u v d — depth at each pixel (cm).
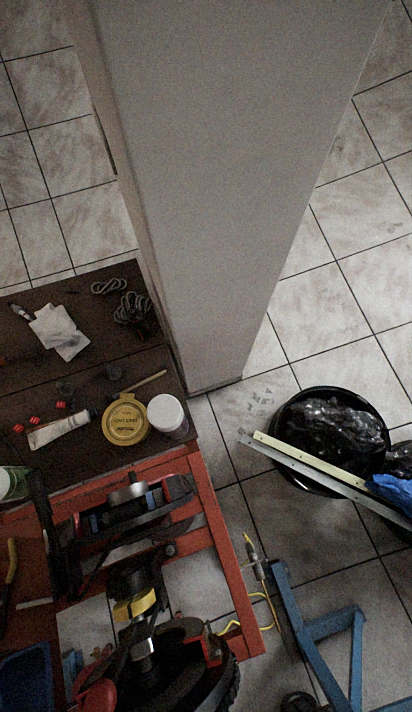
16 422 91.0
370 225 182.4
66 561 77.3
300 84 38.2
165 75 32.8
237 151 42.5
